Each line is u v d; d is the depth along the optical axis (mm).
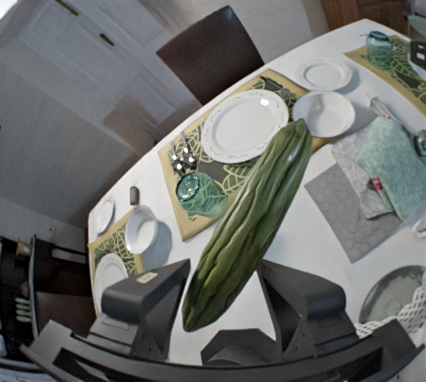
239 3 895
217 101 631
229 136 527
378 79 341
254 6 930
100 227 725
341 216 315
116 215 703
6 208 1240
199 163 555
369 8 594
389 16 585
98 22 844
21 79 664
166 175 614
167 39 1219
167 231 529
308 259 324
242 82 606
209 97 876
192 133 626
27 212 1527
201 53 686
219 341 330
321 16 1027
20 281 1041
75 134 1281
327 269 298
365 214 285
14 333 623
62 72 1016
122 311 60
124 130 1628
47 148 1221
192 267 446
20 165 1153
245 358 250
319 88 419
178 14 1049
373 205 278
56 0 458
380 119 277
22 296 970
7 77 558
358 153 302
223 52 702
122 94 1480
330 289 63
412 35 777
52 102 968
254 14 991
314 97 399
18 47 533
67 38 815
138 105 1634
